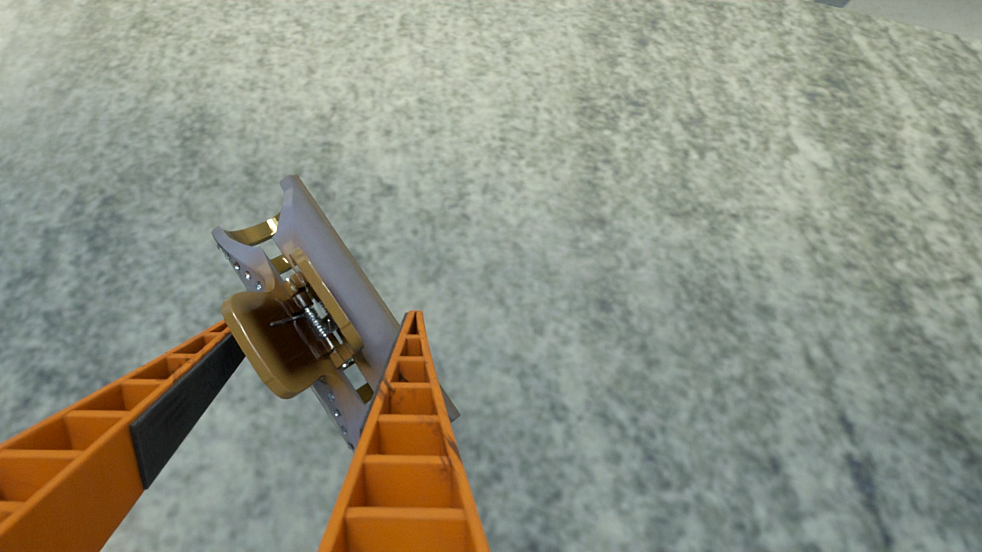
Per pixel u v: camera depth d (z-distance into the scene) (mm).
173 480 239
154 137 335
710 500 239
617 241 304
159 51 372
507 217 310
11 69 361
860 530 234
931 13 433
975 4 418
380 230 304
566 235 305
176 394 125
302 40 381
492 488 239
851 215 315
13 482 101
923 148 342
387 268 293
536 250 300
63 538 94
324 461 244
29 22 385
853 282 294
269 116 345
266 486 238
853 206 318
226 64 367
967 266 300
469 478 241
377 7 400
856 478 244
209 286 285
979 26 428
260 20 390
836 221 313
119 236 299
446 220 309
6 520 84
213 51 373
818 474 245
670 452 248
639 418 256
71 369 262
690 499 239
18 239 297
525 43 383
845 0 447
